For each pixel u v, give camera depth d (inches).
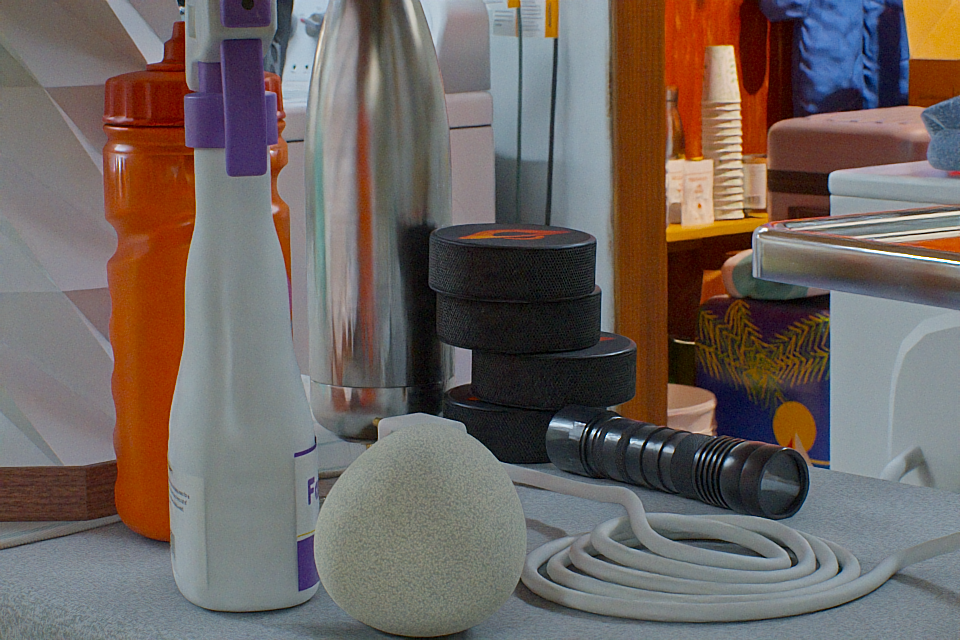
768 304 168.57
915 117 177.79
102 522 40.13
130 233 38.21
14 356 40.69
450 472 32.27
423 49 45.66
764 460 39.42
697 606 33.70
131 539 39.17
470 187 147.98
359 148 45.22
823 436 165.23
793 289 166.85
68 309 40.18
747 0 203.64
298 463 34.46
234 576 34.36
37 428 40.41
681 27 198.65
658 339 152.67
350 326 45.76
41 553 38.35
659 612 33.75
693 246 200.84
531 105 153.46
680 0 198.27
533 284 43.40
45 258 40.03
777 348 167.43
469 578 32.08
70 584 36.42
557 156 152.27
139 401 38.25
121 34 40.35
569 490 39.65
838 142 175.24
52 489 40.16
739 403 170.70
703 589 34.27
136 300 38.02
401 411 45.95
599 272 150.70
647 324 151.88
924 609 34.21
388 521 32.01
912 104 196.71
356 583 32.31
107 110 38.38
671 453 41.10
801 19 202.77
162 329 37.88
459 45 146.75
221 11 32.82
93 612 34.99
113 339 38.64
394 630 32.77
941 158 90.94
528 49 153.11
